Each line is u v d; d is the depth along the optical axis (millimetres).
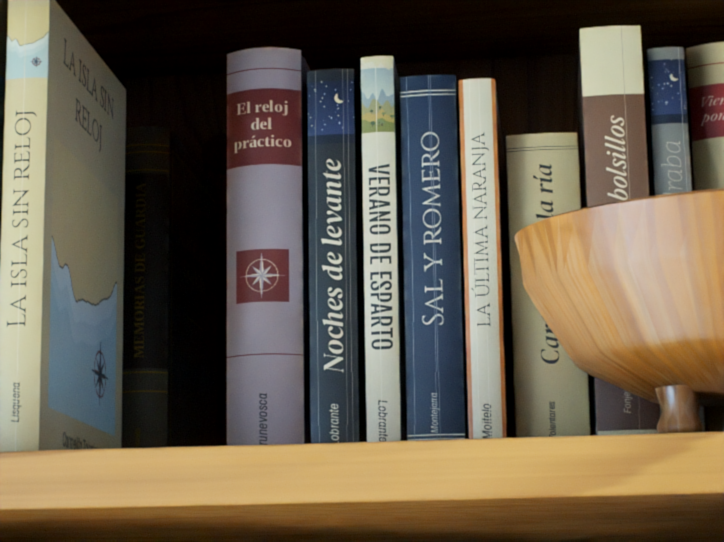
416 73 985
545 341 680
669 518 651
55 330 627
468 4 895
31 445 600
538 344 681
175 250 838
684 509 601
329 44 953
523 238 600
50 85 632
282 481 544
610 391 656
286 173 700
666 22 926
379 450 542
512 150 699
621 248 566
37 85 627
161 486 548
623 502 561
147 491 548
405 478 540
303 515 599
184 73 999
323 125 703
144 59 973
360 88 731
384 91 702
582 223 574
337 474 542
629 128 676
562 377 677
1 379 606
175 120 996
